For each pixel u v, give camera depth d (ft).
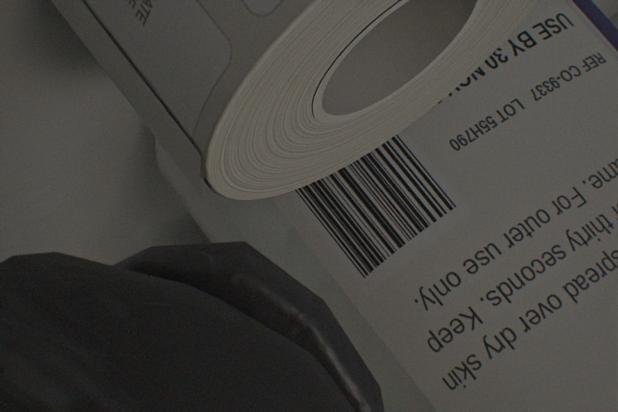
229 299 0.209
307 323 0.209
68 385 0.166
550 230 0.847
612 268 0.841
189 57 0.653
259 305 0.209
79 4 0.705
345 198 0.856
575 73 0.893
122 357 0.170
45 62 0.814
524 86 0.883
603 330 0.826
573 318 0.828
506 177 0.858
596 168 0.866
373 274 0.846
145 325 0.174
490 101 0.876
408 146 0.861
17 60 0.795
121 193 1.010
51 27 0.790
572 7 0.924
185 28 0.651
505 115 0.874
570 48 0.902
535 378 0.818
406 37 0.759
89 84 0.864
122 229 1.059
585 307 0.831
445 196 0.851
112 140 0.939
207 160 0.681
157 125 0.705
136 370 0.168
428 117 0.868
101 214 1.017
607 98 0.890
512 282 0.834
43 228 0.978
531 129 0.872
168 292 0.185
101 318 0.175
